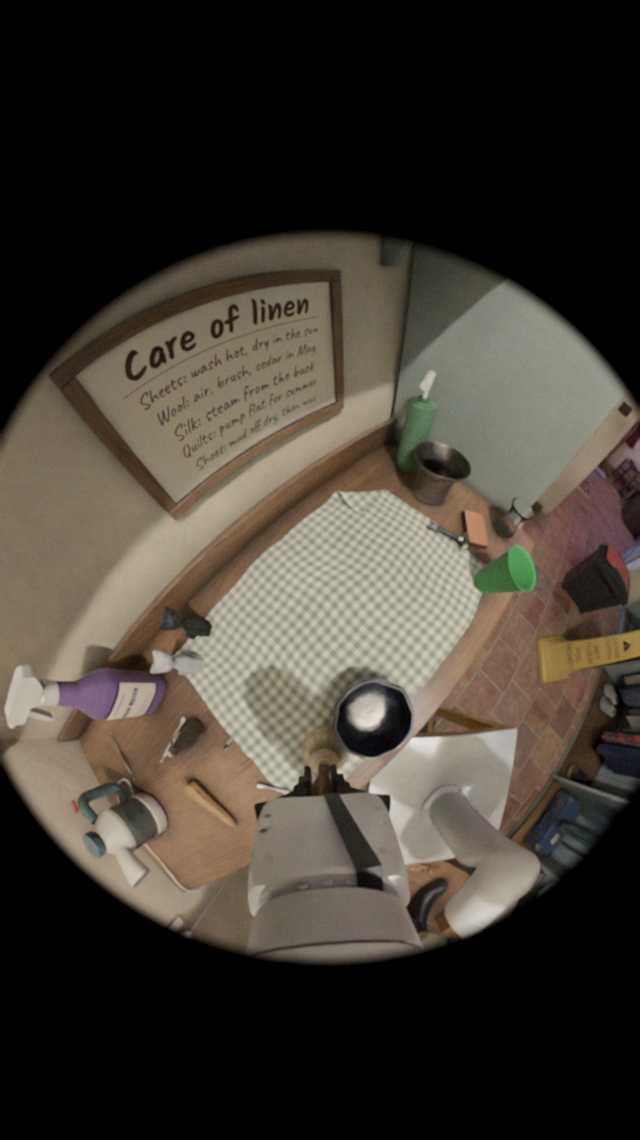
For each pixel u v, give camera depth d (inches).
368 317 8.85
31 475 3.82
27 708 4.41
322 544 17.74
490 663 45.15
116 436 5.98
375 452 21.21
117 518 9.06
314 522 18.44
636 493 51.47
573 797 23.35
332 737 12.60
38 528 5.30
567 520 57.06
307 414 13.37
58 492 5.43
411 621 15.38
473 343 8.32
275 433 12.76
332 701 14.05
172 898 6.76
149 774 12.33
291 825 4.17
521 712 40.27
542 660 42.22
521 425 10.81
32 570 5.82
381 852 3.06
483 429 13.68
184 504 11.64
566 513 58.15
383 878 2.23
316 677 14.61
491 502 18.50
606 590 34.43
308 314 6.93
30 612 6.44
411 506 18.61
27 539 4.96
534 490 13.74
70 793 8.11
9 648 5.46
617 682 33.37
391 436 21.30
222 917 7.53
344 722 12.88
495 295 4.18
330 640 15.36
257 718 13.89
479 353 8.70
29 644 6.86
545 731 37.40
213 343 5.90
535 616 47.48
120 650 13.36
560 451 9.60
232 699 14.35
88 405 4.05
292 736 13.41
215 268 2.74
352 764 12.56
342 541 17.71
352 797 5.60
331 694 14.18
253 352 7.49
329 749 11.27
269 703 14.20
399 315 9.51
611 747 21.51
